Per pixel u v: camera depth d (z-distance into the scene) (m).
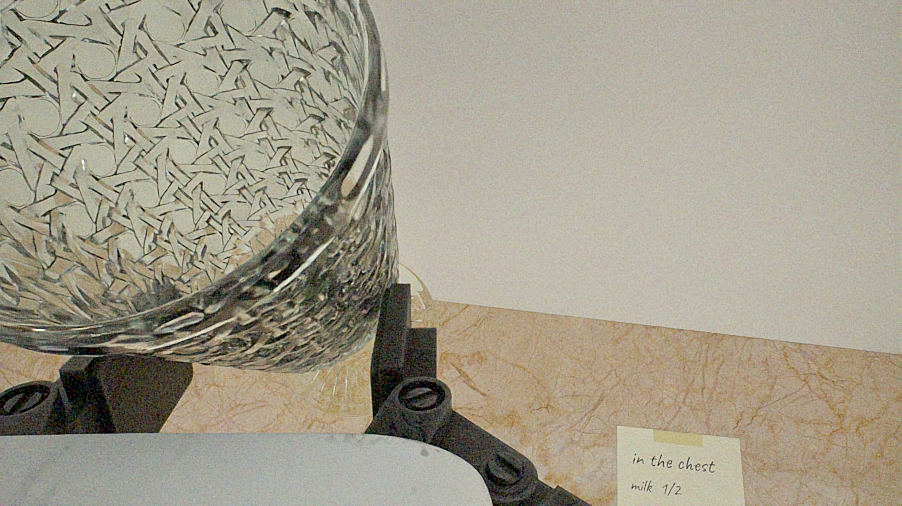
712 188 0.297
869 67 0.206
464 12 0.210
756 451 0.488
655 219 0.339
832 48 0.200
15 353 0.578
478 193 0.340
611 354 0.531
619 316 0.526
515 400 0.521
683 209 0.322
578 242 0.385
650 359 0.526
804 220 0.314
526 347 0.540
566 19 0.206
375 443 0.079
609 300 0.488
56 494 0.070
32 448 0.078
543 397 0.520
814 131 0.243
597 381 0.522
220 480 0.072
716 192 0.300
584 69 0.228
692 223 0.336
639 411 0.509
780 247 0.349
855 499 0.468
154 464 0.075
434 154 0.306
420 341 0.138
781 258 0.363
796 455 0.485
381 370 0.115
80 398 0.117
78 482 0.072
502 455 0.101
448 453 0.079
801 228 0.323
